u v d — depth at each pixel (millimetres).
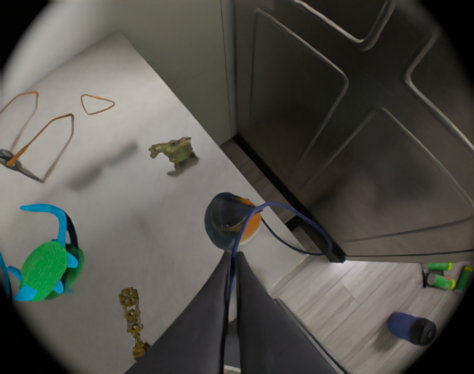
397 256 658
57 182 344
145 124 374
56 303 283
